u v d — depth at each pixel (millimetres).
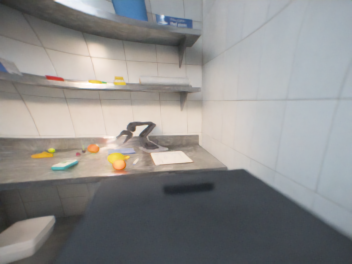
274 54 731
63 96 1448
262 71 810
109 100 1524
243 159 1041
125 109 1572
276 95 738
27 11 1278
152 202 379
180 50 1434
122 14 1206
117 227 304
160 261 241
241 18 945
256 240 279
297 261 244
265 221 323
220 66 1230
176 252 255
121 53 1440
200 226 308
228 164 1248
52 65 1386
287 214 345
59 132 1521
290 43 654
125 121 1603
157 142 1540
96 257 247
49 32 1344
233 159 1165
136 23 1156
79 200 1743
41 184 960
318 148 579
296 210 358
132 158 1318
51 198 1681
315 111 577
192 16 1470
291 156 690
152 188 439
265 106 811
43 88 1413
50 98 1438
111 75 1470
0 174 1024
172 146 1688
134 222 317
